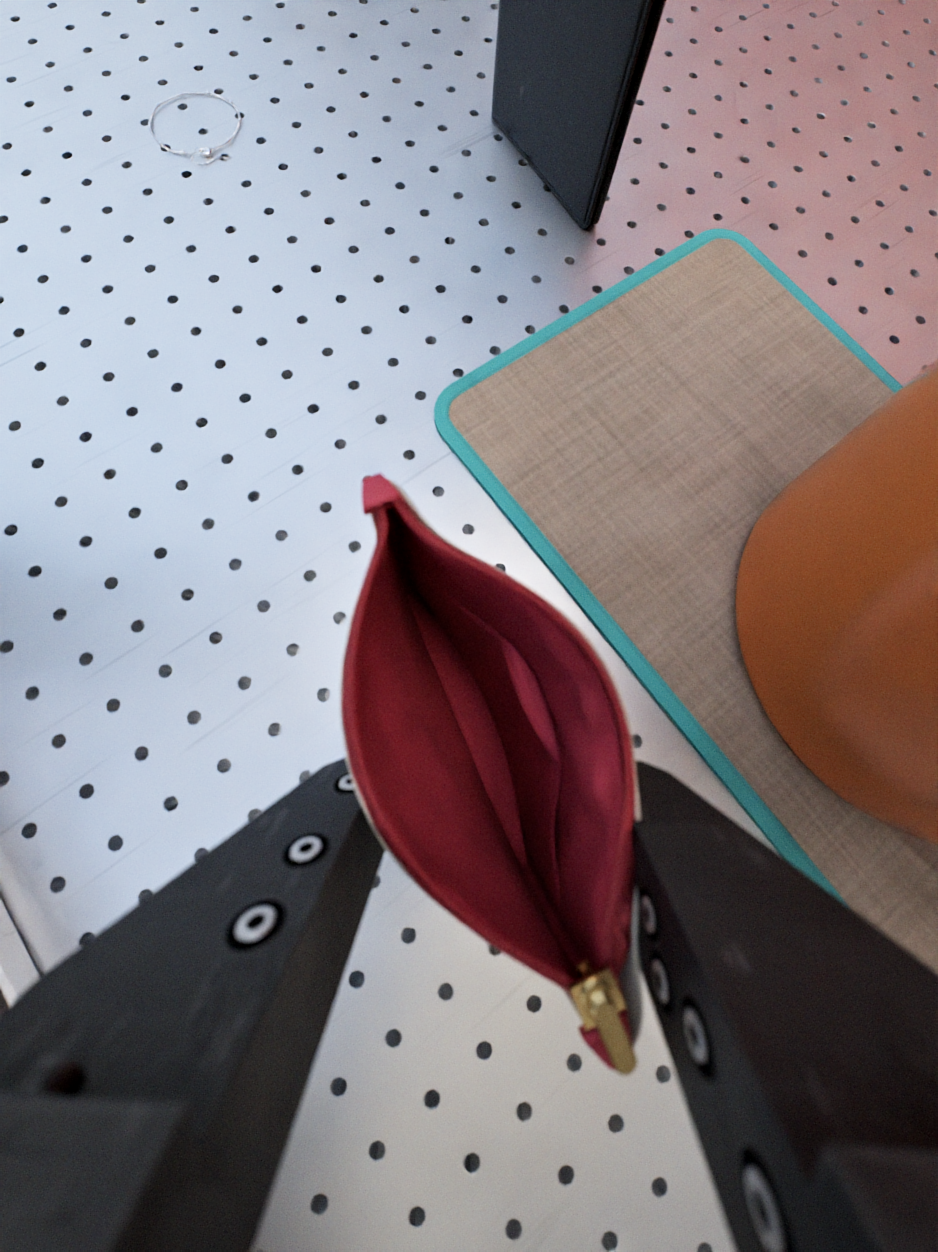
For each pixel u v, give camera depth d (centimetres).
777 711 17.1
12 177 23.2
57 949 15.7
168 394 20.8
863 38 29.2
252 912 6.4
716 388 22.0
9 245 22.2
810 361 22.6
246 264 22.6
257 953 5.8
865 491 12.5
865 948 5.8
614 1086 15.6
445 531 19.9
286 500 19.9
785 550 15.9
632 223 24.7
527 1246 14.5
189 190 23.5
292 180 24.0
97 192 23.2
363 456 20.6
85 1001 5.2
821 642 13.9
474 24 27.6
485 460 20.5
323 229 23.4
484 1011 15.9
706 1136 5.4
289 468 20.3
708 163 25.9
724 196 25.3
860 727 13.3
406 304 22.6
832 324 23.3
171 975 5.5
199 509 19.6
